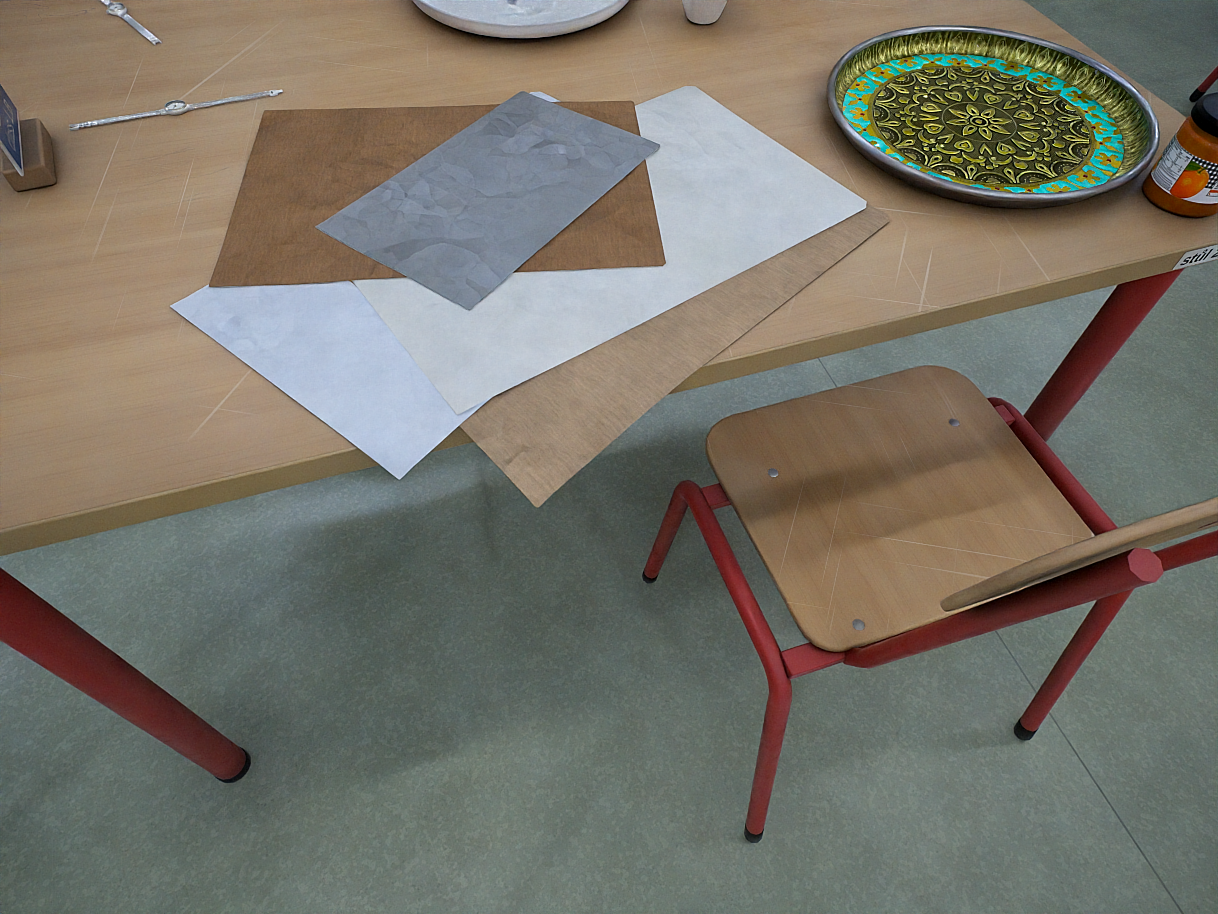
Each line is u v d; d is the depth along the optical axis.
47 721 1.037
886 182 0.707
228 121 0.743
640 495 1.266
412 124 0.746
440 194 0.676
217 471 0.505
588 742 1.031
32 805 0.977
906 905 0.929
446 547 1.201
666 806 0.986
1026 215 0.681
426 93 0.782
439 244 0.635
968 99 0.791
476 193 0.678
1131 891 0.945
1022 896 0.938
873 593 0.749
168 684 1.068
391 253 0.628
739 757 1.023
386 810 0.978
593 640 1.115
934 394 0.903
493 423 0.533
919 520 0.799
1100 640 1.133
